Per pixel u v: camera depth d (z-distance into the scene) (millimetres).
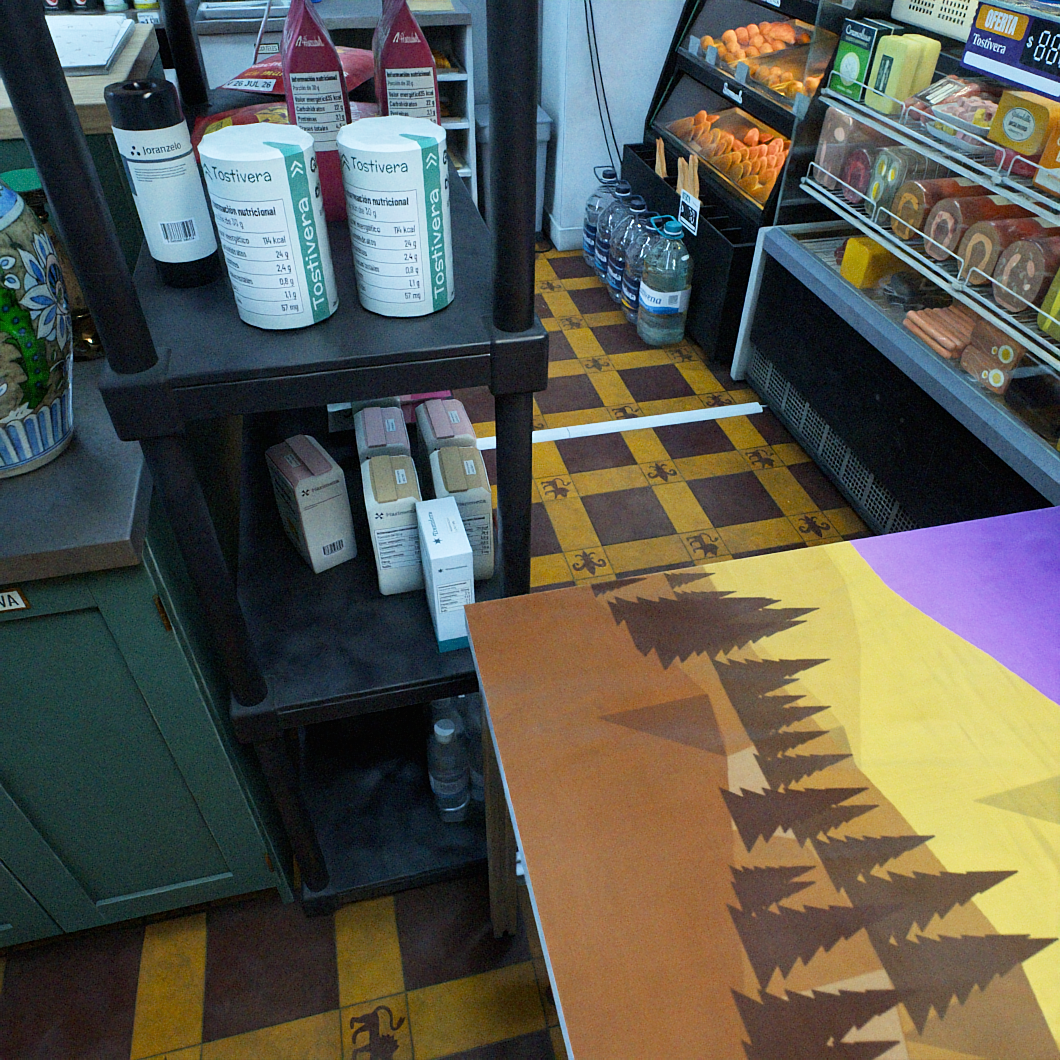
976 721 735
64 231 586
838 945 588
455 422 1137
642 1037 542
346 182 683
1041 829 657
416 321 743
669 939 590
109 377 659
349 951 1291
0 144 956
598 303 3003
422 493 1270
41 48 516
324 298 728
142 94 678
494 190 647
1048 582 870
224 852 1169
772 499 2155
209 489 1169
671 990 564
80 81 1021
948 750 712
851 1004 559
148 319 740
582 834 650
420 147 655
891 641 805
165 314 748
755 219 2397
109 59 1068
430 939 1306
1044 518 949
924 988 567
